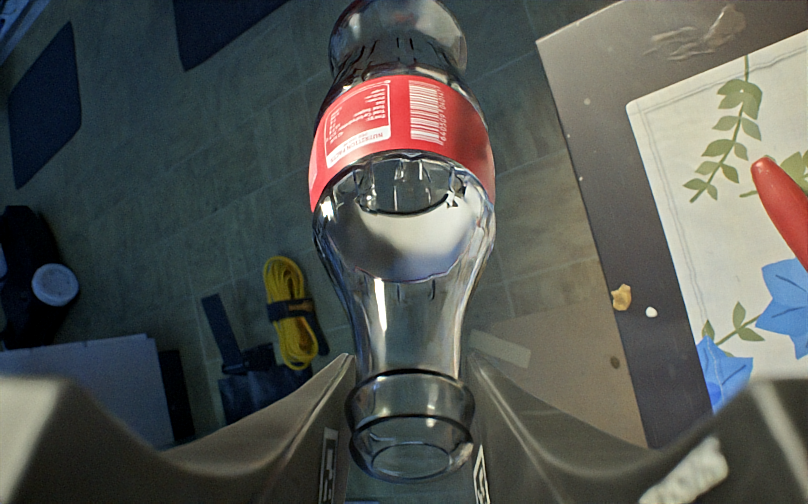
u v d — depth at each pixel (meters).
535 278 1.387
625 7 0.382
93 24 2.661
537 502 0.071
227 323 1.841
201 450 0.072
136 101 2.413
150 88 2.348
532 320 1.387
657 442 0.372
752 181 0.337
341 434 0.118
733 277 0.344
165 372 2.161
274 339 1.913
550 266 1.365
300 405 0.096
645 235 0.378
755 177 0.327
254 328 1.971
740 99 0.340
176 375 2.192
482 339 1.465
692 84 0.357
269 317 1.728
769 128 0.331
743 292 0.341
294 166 1.852
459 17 1.500
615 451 0.070
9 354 1.754
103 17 2.603
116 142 2.510
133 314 2.432
